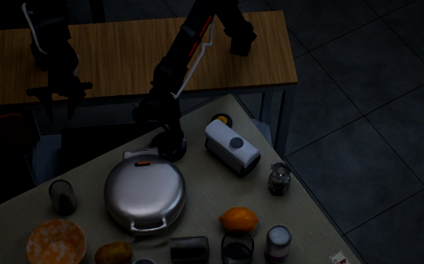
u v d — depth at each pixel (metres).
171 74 2.035
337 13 3.544
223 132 2.175
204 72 2.387
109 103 2.366
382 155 3.126
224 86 2.359
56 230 2.064
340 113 3.236
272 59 2.420
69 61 1.874
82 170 2.209
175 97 2.070
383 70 3.366
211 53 2.429
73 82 1.903
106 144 2.837
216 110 2.332
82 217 2.127
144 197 2.063
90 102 2.351
